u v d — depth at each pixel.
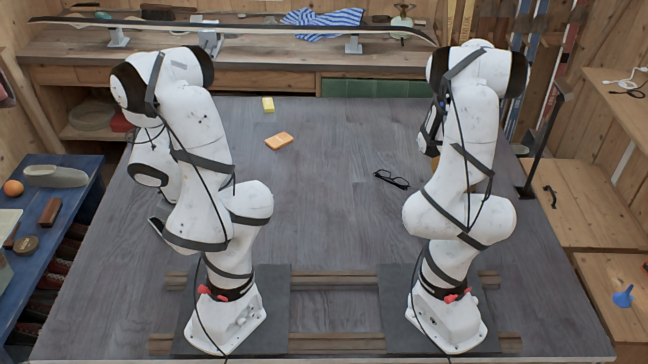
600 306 1.715
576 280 1.512
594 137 2.436
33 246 1.929
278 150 1.971
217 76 2.359
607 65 2.340
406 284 1.429
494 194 1.800
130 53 2.321
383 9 2.680
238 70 2.337
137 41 2.416
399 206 1.742
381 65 2.282
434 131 1.371
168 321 1.375
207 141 1.015
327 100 2.260
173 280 1.431
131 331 1.350
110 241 1.592
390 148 1.996
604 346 1.344
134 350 1.307
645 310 1.706
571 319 1.407
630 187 2.141
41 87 2.438
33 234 2.011
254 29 2.317
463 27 2.550
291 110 2.191
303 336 1.303
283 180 1.835
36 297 2.324
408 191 1.803
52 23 2.552
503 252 1.591
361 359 1.307
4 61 2.161
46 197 2.176
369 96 2.394
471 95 1.022
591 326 1.391
